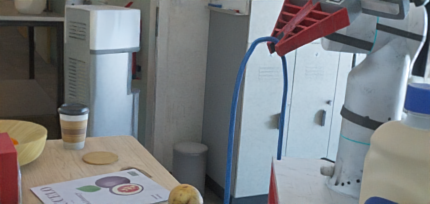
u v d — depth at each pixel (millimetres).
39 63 6813
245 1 2714
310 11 551
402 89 1130
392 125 594
